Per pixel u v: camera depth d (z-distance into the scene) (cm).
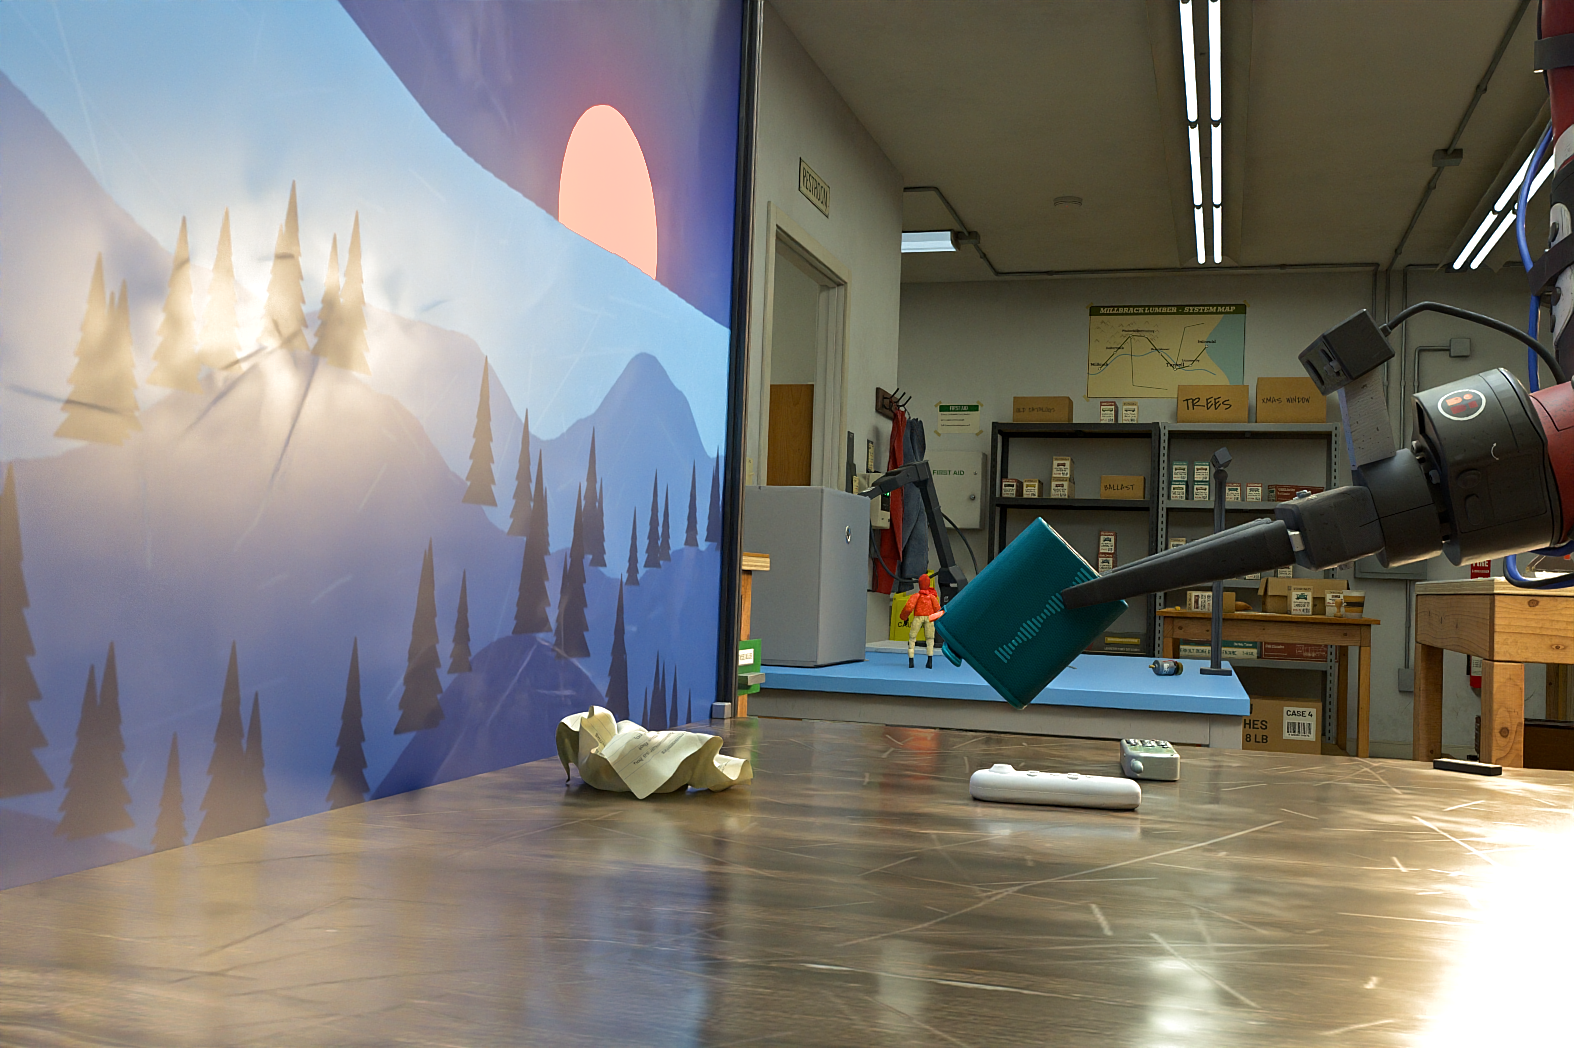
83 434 75.5
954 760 138.0
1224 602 601.0
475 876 78.3
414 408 106.4
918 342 901.0
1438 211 695.1
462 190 112.3
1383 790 127.5
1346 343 76.3
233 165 86.4
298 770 93.9
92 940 62.5
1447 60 501.4
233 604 87.3
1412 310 82.7
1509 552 79.0
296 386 92.8
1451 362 811.4
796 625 257.5
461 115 111.9
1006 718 232.0
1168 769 128.3
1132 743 136.5
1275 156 617.7
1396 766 146.5
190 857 80.5
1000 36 494.4
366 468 100.6
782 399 584.8
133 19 78.2
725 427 173.2
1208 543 79.7
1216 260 772.5
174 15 81.3
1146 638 808.2
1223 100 535.1
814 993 58.5
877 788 117.4
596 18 135.2
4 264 70.4
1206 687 243.8
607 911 71.3
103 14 76.1
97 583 76.7
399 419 104.5
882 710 237.5
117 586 78.1
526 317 123.1
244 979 57.5
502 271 118.8
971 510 868.6
